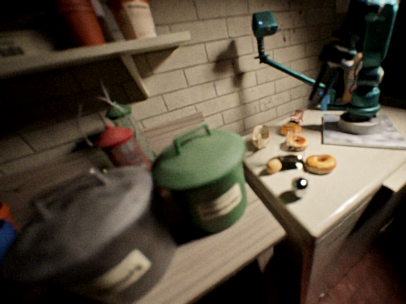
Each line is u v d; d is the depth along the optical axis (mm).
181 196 299
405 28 1176
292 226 448
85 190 251
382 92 1001
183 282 296
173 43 453
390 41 1242
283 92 927
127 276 245
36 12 411
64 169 545
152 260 278
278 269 792
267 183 515
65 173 550
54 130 521
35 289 317
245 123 884
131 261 244
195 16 588
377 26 490
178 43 487
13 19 396
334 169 519
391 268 906
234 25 663
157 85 616
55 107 501
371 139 593
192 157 296
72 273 197
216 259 322
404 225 1087
